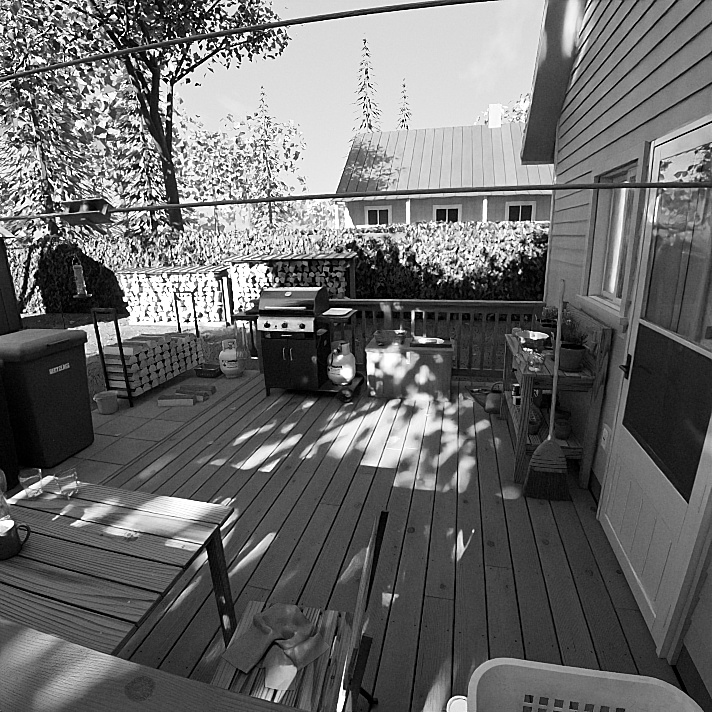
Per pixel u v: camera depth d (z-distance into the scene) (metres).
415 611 1.823
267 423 3.799
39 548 1.244
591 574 1.976
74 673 0.643
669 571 1.544
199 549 1.259
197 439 3.514
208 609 1.849
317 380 4.251
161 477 2.941
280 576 2.059
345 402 4.224
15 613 1.004
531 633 1.686
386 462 3.088
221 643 1.681
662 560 1.606
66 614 1.010
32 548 1.243
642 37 1.994
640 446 1.875
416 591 1.932
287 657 1.133
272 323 4.147
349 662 0.831
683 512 1.469
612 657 1.553
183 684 0.633
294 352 4.223
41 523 1.363
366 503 2.612
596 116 2.746
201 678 1.531
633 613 1.742
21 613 1.005
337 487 2.791
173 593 1.936
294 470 3.010
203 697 0.613
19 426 2.942
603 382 2.455
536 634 1.680
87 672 0.646
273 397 4.425
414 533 2.329
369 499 2.652
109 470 3.037
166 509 1.446
